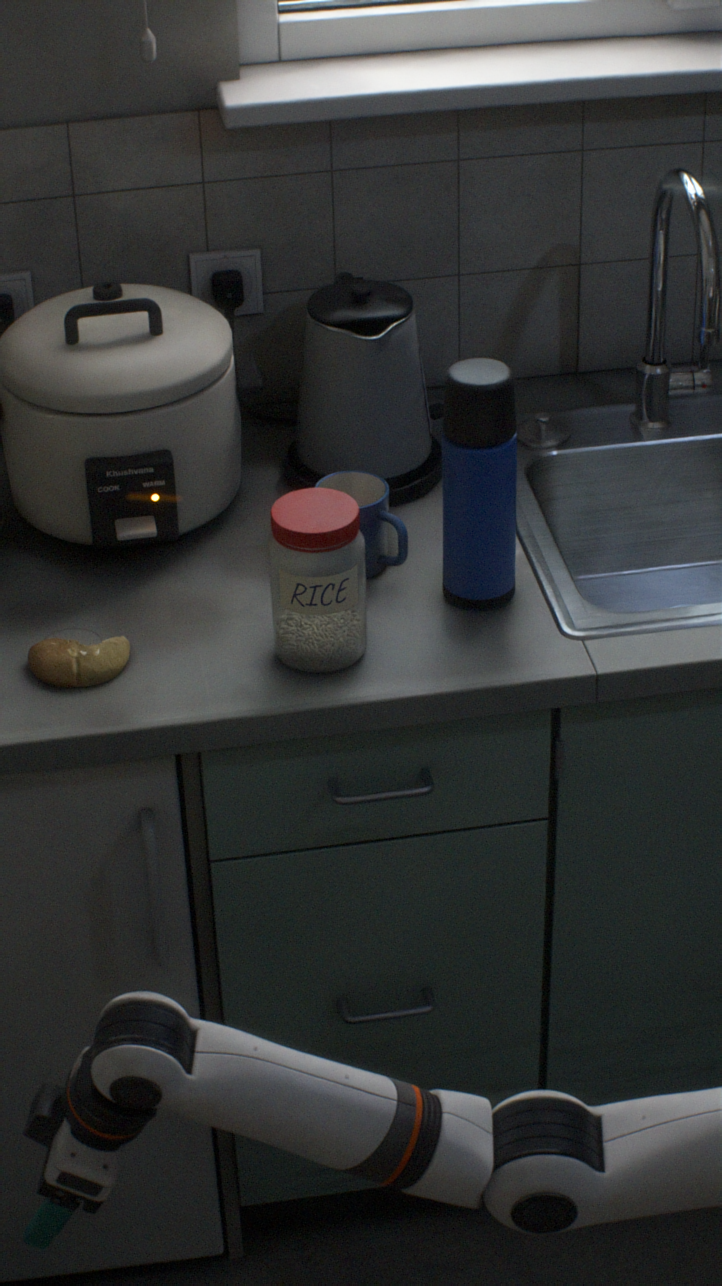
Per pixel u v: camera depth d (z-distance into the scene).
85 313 2.331
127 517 2.366
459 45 2.548
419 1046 2.503
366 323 2.423
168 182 2.529
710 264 2.326
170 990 2.392
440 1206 2.752
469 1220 2.732
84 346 2.344
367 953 2.409
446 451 2.239
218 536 2.461
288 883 2.335
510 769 2.299
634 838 2.381
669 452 2.618
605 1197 1.564
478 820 2.330
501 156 2.579
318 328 2.426
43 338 2.367
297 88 2.452
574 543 2.658
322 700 2.201
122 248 2.565
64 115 2.470
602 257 2.675
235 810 2.268
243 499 2.525
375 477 2.378
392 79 2.468
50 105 2.460
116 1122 1.539
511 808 2.328
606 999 2.512
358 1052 2.492
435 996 2.463
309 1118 1.534
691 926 2.470
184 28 2.436
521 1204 1.561
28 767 2.173
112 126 2.479
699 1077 2.614
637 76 2.473
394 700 2.202
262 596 2.358
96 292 2.426
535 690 2.224
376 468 2.482
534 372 2.749
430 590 2.359
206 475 2.407
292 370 2.692
